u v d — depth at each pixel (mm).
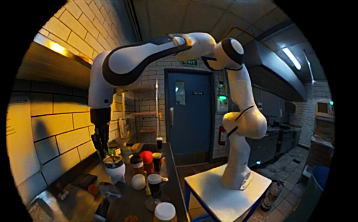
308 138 1233
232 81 350
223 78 1847
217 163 2206
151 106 1912
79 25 180
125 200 294
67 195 206
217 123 2084
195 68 1838
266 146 1451
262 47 780
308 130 1242
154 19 967
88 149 542
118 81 178
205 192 424
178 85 5241
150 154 596
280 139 1594
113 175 360
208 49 279
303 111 1463
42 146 170
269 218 456
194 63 1773
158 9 732
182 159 2237
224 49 247
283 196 613
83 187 289
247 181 416
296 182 635
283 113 2284
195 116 2093
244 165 378
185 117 2080
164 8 718
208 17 844
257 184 371
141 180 360
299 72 896
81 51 330
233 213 257
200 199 394
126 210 247
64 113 326
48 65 92
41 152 159
